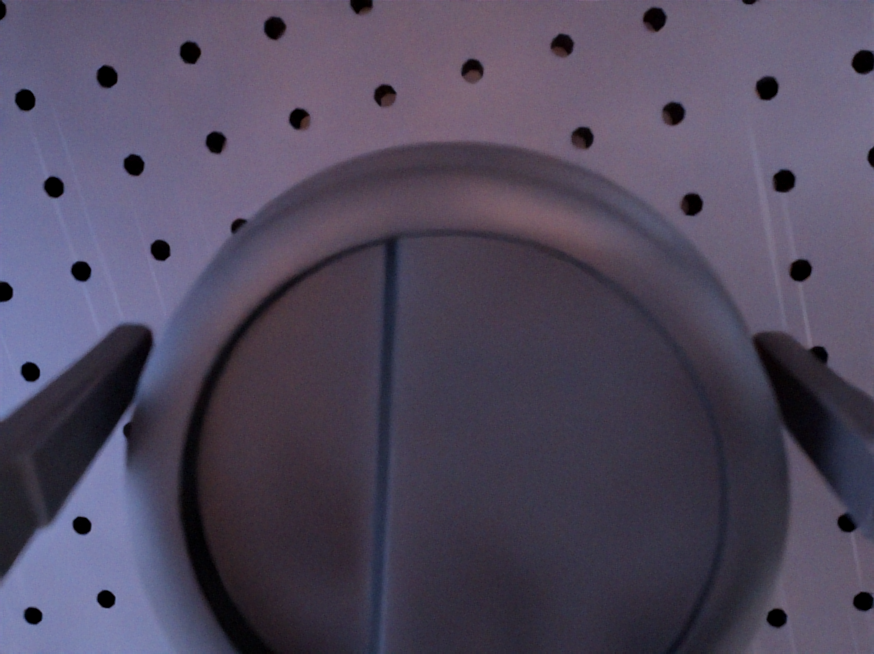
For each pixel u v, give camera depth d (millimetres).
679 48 185
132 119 196
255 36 191
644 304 73
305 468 84
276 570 86
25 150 199
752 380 74
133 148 197
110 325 205
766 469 75
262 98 193
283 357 82
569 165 88
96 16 192
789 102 185
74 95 196
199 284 76
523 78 188
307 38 190
